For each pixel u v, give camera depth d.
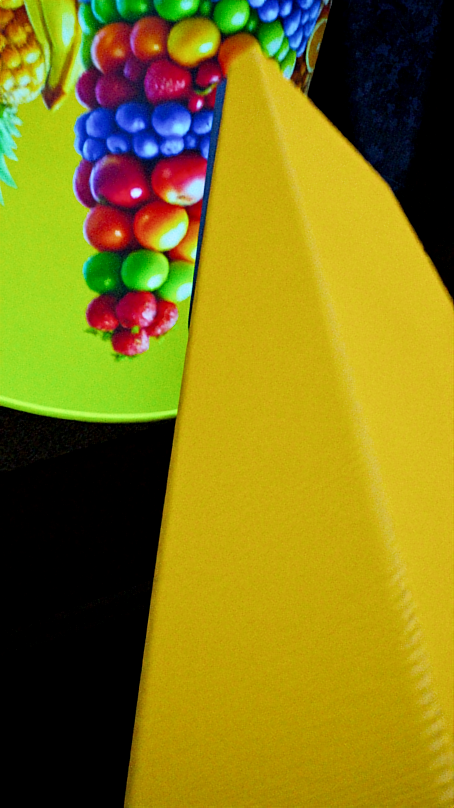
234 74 0.064
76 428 1.468
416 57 0.235
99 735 1.796
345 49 0.223
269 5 0.130
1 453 1.422
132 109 0.128
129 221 0.135
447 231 0.281
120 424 1.509
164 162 0.133
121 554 1.693
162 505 1.667
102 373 0.145
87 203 0.132
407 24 0.227
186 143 0.133
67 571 1.648
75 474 1.517
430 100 0.246
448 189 0.270
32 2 0.122
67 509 1.556
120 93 0.126
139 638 1.888
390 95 0.239
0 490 1.457
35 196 0.131
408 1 0.223
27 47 0.124
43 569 1.616
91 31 0.122
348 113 0.236
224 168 0.050
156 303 0.144
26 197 0.131
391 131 0.247
